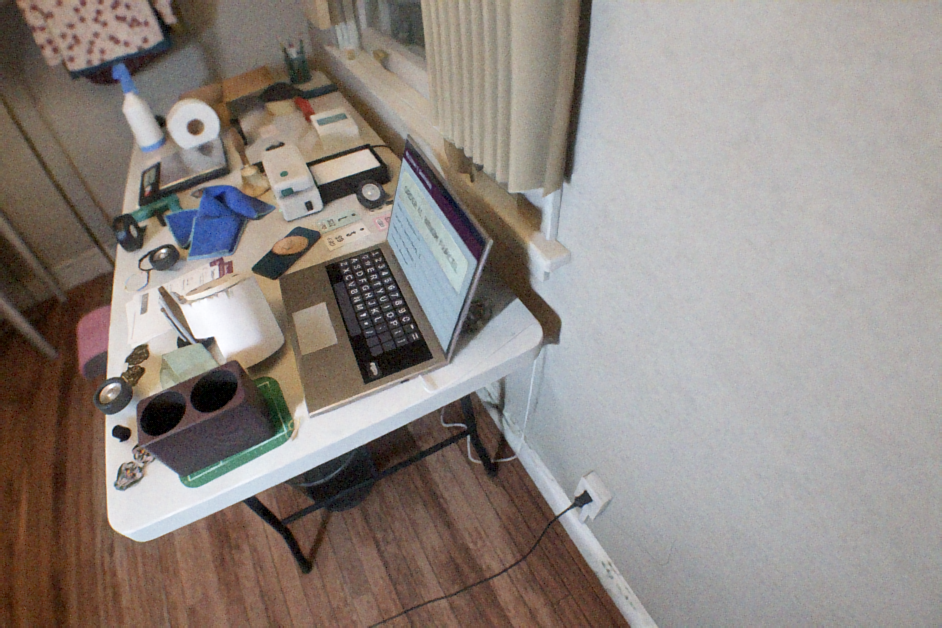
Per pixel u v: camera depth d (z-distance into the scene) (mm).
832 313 324
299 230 903
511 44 424
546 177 525
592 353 714
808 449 390
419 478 1302
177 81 1656
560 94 451
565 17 391
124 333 742
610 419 745
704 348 478
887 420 304
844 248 296
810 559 427
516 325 726
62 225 1747
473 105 547
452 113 625
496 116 531
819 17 242
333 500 1004
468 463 1329
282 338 704
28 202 1598
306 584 1102
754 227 363
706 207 403
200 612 1039
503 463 1325
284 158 934
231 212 940
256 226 934
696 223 422
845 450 351
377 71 1184
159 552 1142
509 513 1225
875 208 264
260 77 1328
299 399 645
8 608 977
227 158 1157
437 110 672
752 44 294
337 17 1163
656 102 403
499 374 700
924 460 281
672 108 390
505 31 434
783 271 353
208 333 616
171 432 495
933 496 279
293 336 707
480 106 544
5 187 1502
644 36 380
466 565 1135
